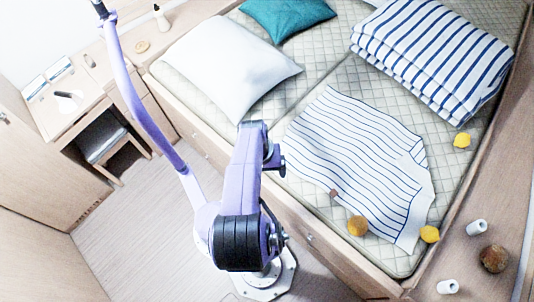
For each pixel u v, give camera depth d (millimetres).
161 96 1470
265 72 1242
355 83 1293
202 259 1709
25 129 1215
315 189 1089
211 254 328
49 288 1185
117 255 1760
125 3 1532
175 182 1964
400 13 1210
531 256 812
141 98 1608
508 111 1160
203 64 1261
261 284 1510
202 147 1668
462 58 1084
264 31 1512
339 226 1023
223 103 1221
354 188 1066
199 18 1640
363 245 981
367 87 1277
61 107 1380
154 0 1626
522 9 1462
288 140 1186
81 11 1423
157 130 701
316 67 1361
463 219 976
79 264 1649
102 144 1669
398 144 1129
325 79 1329
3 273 972
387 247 960
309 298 1548
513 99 1186
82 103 1375
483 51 1078
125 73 615
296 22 1404
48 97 1434
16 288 978
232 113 1213
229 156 1261
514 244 903
